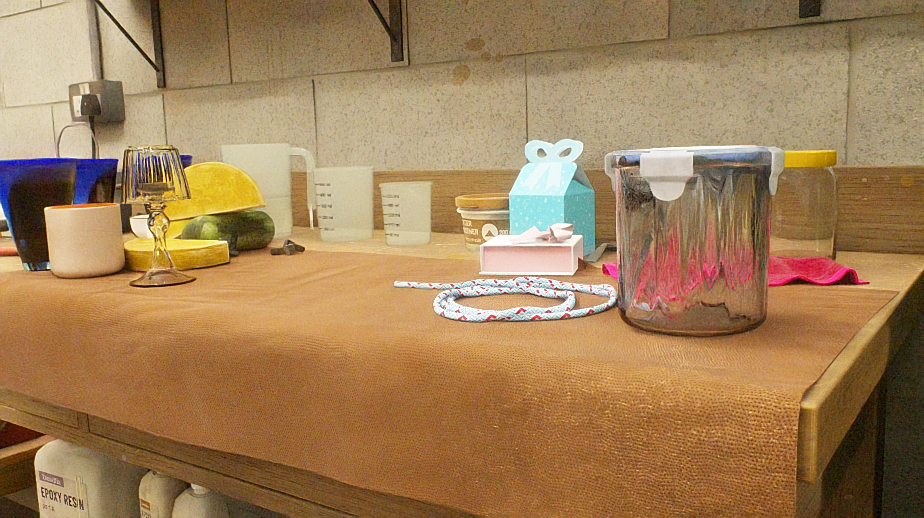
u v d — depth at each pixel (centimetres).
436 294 76.0
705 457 45.6
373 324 63.1
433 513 65.0
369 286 82.6
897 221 92.9
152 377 74.6
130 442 89.0
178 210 106.6
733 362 50.8
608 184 112.7
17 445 183.5
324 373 62.5
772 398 44.0
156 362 74.0
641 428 47.7
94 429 92.9
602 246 98.4
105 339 78.7
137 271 96.9
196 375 71.1
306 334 63.9
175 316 73.1
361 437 60.6
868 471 89.8
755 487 44.1
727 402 45.0
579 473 50.4
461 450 55.9
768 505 43.8
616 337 57.9
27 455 180.7
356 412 60.7
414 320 65.1
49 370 85.4
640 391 47.9
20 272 99.5
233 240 106.8
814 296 70.3
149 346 74.4
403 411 58.2
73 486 150.3
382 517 68.4
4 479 180.7
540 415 51.6
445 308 68.2
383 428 59.3
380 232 134.2
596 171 113.5
